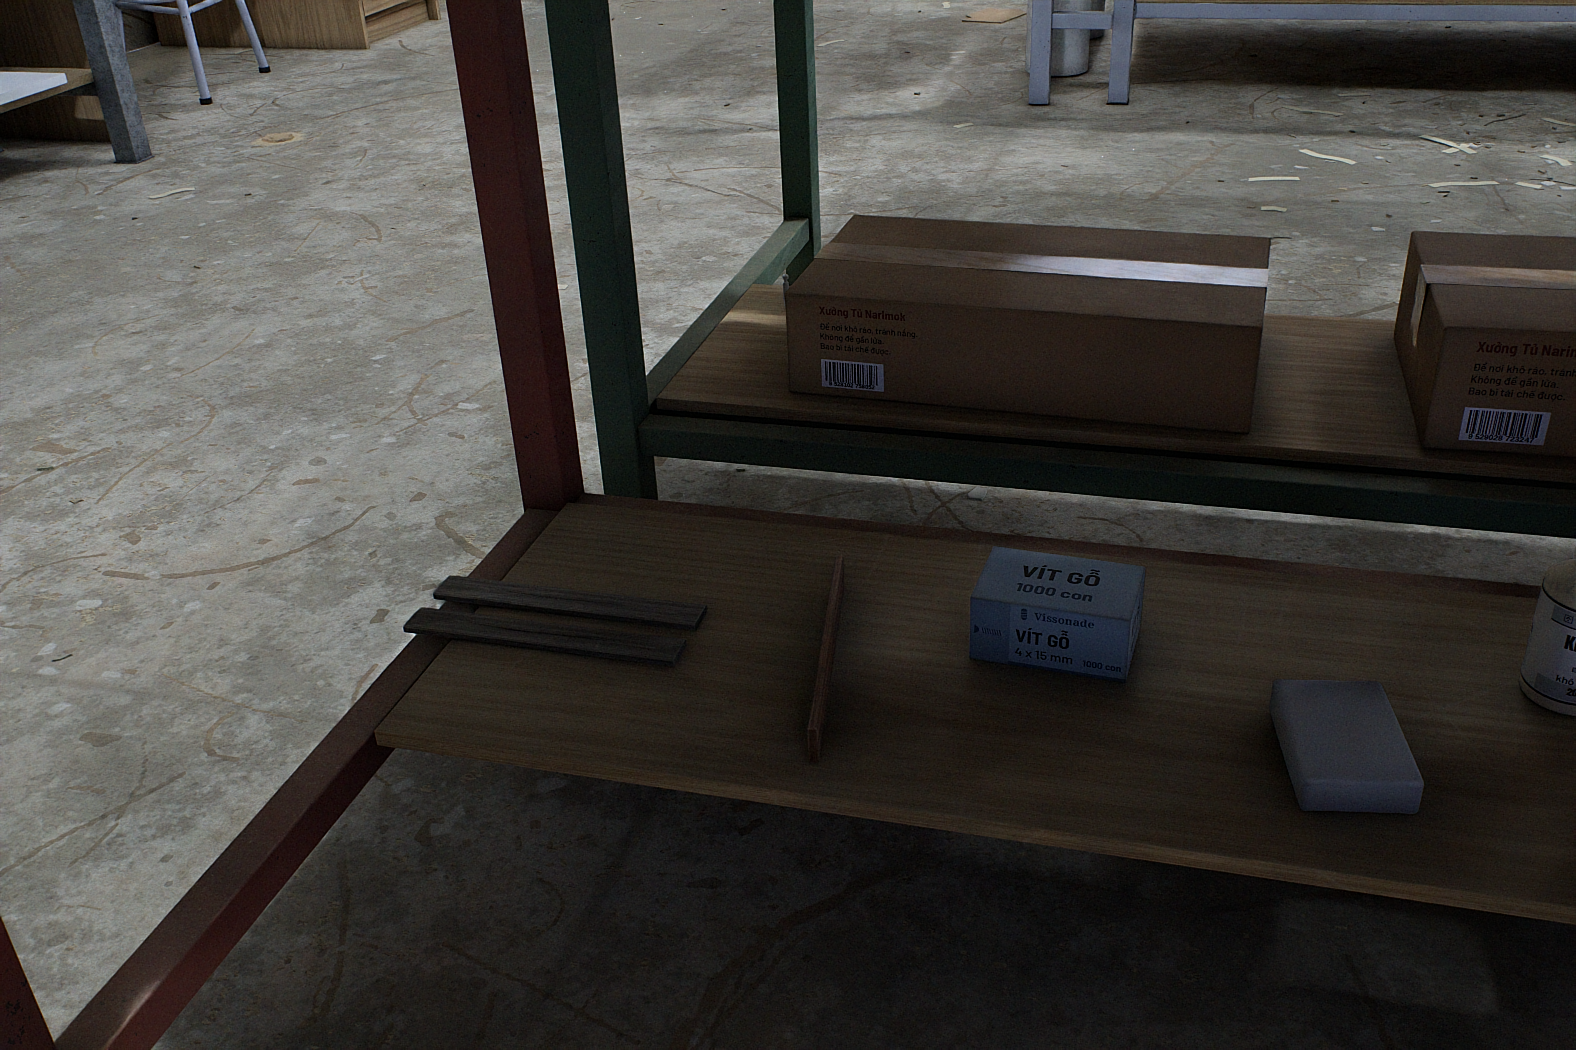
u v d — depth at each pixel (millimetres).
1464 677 940
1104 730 907
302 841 888
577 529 1158
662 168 2732
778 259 1764
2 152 3040
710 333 1545
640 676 978
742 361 1443
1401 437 1241
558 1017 958
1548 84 3021
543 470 1197
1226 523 1489
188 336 2068
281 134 3057
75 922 1053
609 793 1155
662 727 928
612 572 1098
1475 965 965
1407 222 2290
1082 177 2573
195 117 3248
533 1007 966
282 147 2983
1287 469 1224
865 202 2495
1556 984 949
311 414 1816
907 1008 953
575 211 1252
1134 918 1015
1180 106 2983
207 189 2731
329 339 2036
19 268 2366
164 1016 777
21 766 1215
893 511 1539
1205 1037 923
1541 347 1157
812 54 1803
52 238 2501
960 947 997
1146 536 1472
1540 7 2733
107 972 1009
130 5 3391
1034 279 1327
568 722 936
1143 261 1357
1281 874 801
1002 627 959
